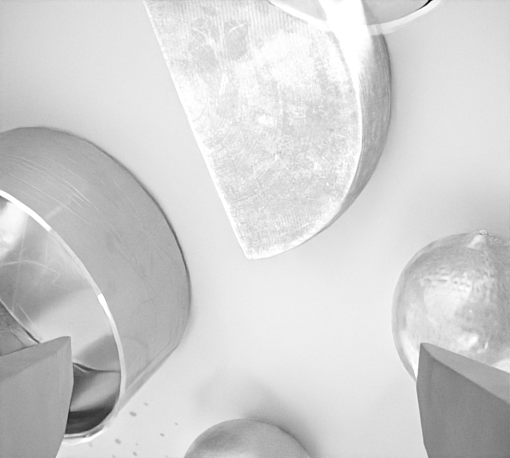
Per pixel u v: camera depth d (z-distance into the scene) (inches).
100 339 20.70
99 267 17.24
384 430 18.62
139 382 18.61
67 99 18.61
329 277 17.69
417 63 15.27
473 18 14.57
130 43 17.45
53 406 7.98
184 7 15.20
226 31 15.07
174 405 20.81
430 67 15.20
